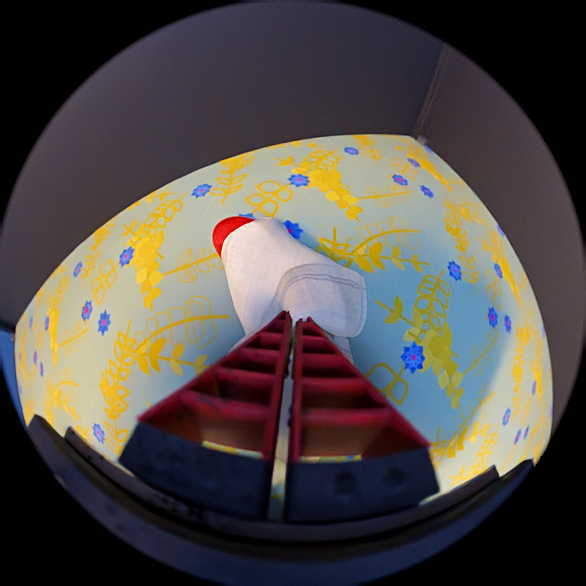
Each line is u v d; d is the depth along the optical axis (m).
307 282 0.105
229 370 0.052
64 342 0.141
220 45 0.075
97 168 0.127
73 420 0.107
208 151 0.208
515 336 0.153
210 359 0.149
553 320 0.127
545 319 0.149
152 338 0.152
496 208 0.210
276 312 0.116
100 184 0.148
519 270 0.191
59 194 0.105
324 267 0.118
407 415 0.134
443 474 0.105
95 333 0.149
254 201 0.203
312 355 0.062
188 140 0.178
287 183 0.213
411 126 0.267
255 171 0.222
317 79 0.154
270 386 0.052
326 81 0.159
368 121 0.244
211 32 0.053
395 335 0.157
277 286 0.127
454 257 0.187
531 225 0.144
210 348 0.152
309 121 0.222
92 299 0.162
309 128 0.234
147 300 0.164
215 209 0.199
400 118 0.244
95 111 0.065
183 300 0.165
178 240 0.186
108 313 0.158
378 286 0.172
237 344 0.131
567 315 0.088
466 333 0.157
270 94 0.163
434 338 0.156
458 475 0.100
